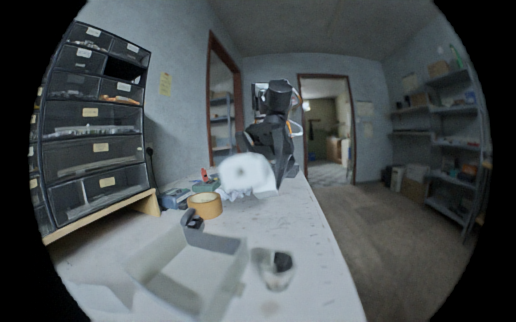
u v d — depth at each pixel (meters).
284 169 0.320
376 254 0.783
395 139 2.163
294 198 0.479
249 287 0.154
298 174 0.801
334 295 0.116
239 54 2.334
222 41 1.523
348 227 1.297
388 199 1.629
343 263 0.171
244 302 0.127
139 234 0.248
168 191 0.464
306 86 4.401
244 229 0.317
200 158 1.163
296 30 1.659
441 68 0.423
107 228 0.223
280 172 0.302
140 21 0.345
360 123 2.361
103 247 0.149
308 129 6.065
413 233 0.764
